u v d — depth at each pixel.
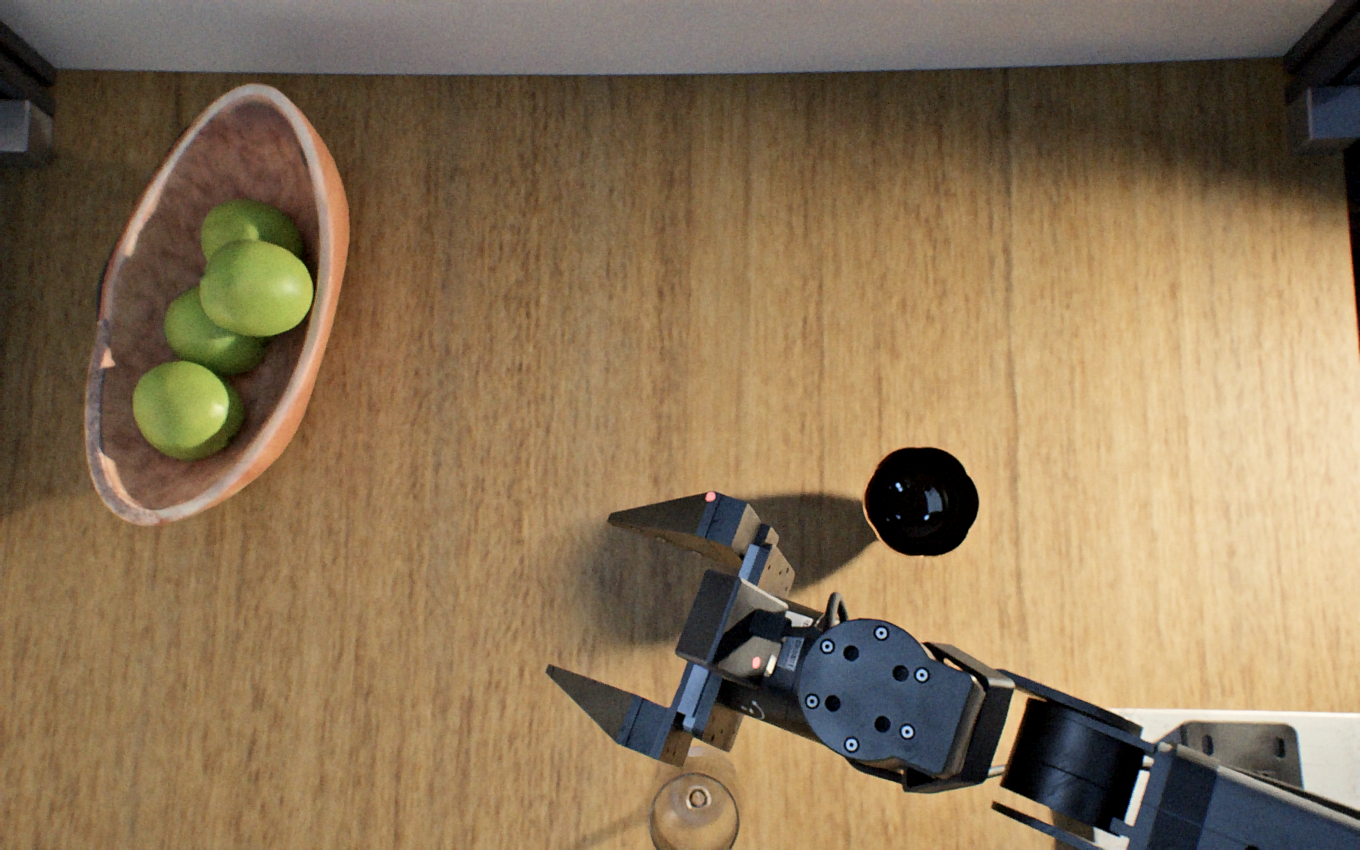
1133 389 1.037
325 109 1.086
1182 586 1.010
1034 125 1.074
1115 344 1.043
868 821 0.985
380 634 1.014
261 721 1.004
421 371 1.048
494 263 1.062
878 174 1.070
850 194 1.067
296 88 1.089
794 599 1.013
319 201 0.971
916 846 0.981
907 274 1.055
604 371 1.046
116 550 1.028
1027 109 1.077
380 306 1.058
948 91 1.081
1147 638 1.004
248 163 1.023
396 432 1.040
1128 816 0.972
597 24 1.004
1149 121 1.073
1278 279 1.049
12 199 1.076
